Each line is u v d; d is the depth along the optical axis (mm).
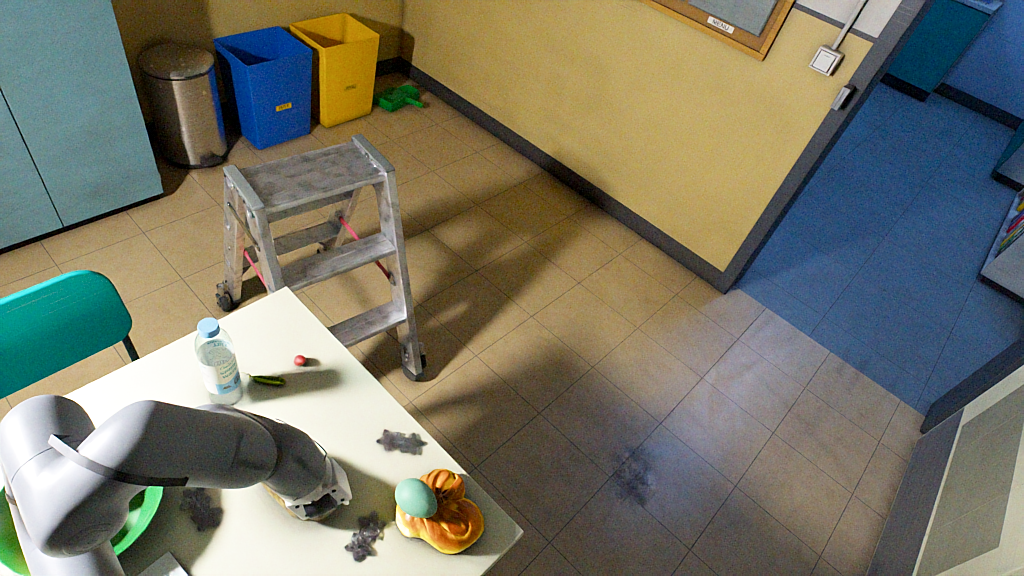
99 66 1999
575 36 2691
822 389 2450
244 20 2762
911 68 4842
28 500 511
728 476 2083
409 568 982
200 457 564
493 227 2795
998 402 1927
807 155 2213
